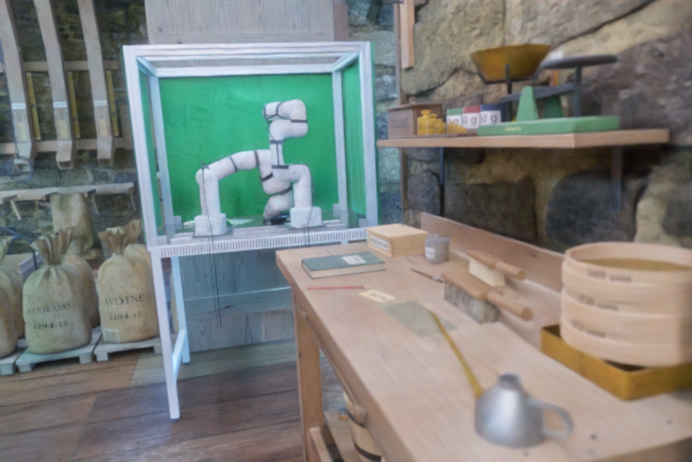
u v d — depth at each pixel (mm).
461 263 1559
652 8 960
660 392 739
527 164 1378
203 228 2308
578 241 1203
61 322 3081
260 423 2369
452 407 743
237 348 3252
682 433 650
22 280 3463
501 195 1509
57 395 2742
